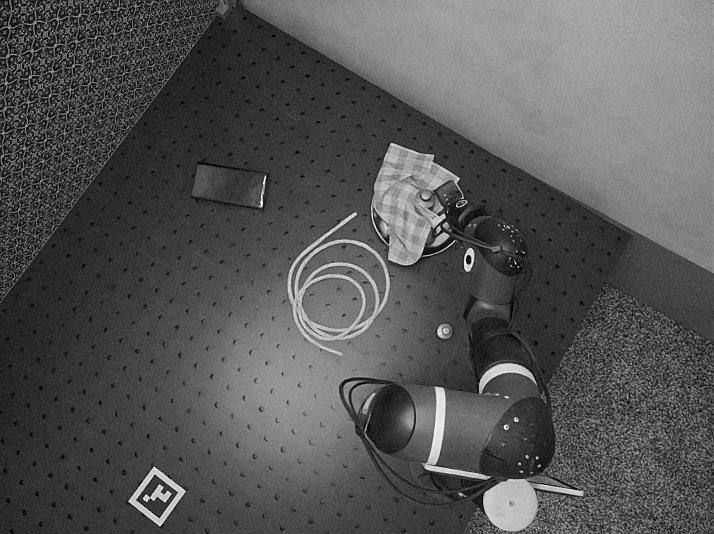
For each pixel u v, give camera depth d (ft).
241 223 5.391
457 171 5.477
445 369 5.142
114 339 5.199
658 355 7.510
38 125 4.456
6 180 4.479
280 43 5.723
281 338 5.196
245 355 5.170
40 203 4.986
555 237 5.358
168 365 5.156
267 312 5.239
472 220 3.976
